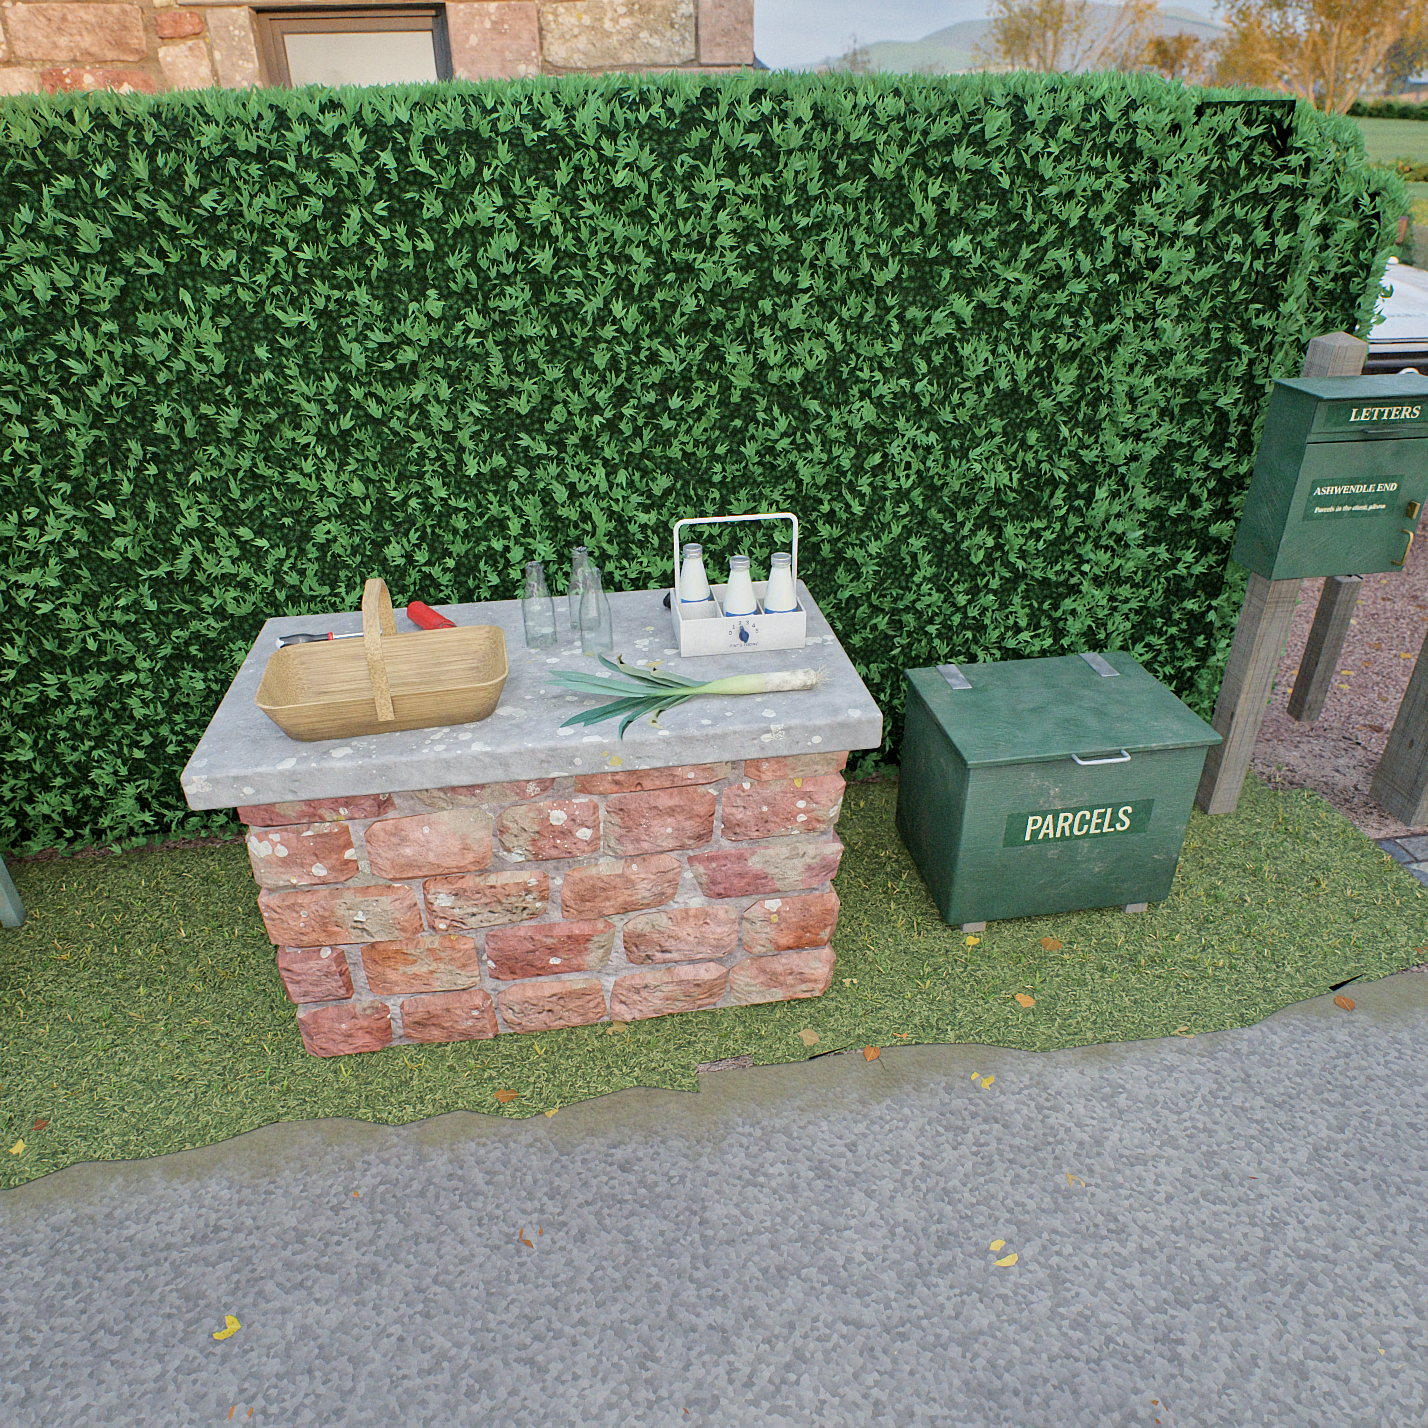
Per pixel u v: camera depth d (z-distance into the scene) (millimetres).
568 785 2005
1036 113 2293
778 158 2280
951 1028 2294
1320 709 3426
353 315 2301
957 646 2899
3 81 4044
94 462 2361
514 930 2156
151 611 2536
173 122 2145
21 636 2516
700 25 4300
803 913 2229
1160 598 2940
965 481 2681
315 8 4218
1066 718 2427
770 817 2091
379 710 1847
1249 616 2717
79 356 2257
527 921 2157
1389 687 3636
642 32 4289
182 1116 2116
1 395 2265
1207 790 2973
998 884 2488
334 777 1842
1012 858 2453
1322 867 2760
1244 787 3103
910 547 2702
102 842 2869
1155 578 2909
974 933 2564
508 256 2290
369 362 2350
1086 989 2388
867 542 2723
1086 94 2388
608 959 2239
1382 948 2482
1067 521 2763
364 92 2177
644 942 2211
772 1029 2301
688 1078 2184
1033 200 2391
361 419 2403
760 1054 2238
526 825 2015
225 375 2314
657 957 2240
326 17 4238
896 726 3048
